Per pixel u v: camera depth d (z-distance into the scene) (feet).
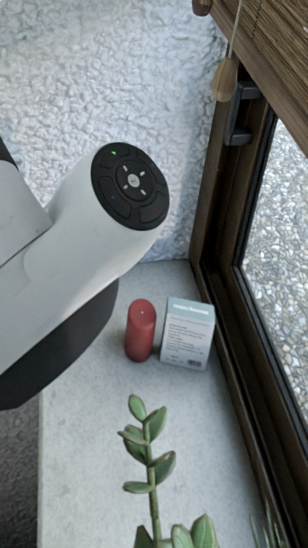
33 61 2.163
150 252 2.883
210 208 2.743
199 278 2.748
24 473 3.575
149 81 2.328
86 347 1.171
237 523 2.090
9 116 2.276
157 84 2.344
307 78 1.250
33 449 3.485
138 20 2.164
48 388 2.361
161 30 2.207
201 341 2.376
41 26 2.090
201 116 2.483
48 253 1.159
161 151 2.541
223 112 2.357
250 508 2.126
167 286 2.782
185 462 2.204
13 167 1.345
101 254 1.177
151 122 2.445
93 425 2.268
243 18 1.599
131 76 2.297
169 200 1.305
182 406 2.350
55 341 1.112
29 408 3.296
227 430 2.301
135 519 2.067
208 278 2.761
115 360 2.468
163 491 2.131
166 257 2.924
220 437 2.280
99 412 2.305
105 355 2.481
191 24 2.222
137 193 1.247
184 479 2.164
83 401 2.331
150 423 1.559
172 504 2.107
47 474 2.141
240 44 1.589
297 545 2.011
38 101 2.268
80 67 2.219
